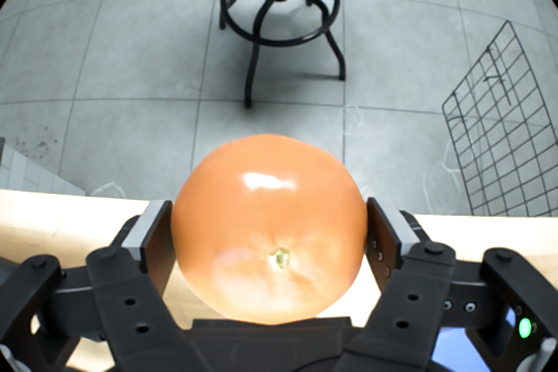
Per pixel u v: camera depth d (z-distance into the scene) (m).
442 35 1.448
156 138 1.355
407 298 0.079
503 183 1.314
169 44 1.440
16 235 0.370
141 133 1.360
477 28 1.461
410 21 1.461
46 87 1.410
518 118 1.371
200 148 1.346
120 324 0.070
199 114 1.374
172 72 1.412
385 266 0.123
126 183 1.320
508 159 1.334
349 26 1.453
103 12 1.484
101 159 1.340
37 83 1.416
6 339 0.067
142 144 1.351
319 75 1.405
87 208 0.377
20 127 1.373
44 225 0.373
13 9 1.529
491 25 1.467
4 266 0.327
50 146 1.353
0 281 0.320
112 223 0.374
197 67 1.415
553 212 1.287
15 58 1.450
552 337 0.065
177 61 1.422
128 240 0.114
